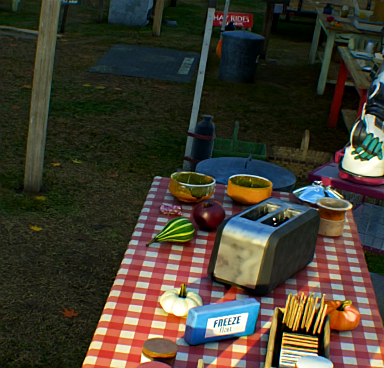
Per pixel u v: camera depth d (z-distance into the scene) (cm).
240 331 171.7
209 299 188.1
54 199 460.9
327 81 798.4
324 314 164.8
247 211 197.8
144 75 792.9
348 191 317.6
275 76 862.1
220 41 896.5
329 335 163.8
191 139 521.8
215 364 161.5
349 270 211.8
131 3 1064.3
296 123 679.5
